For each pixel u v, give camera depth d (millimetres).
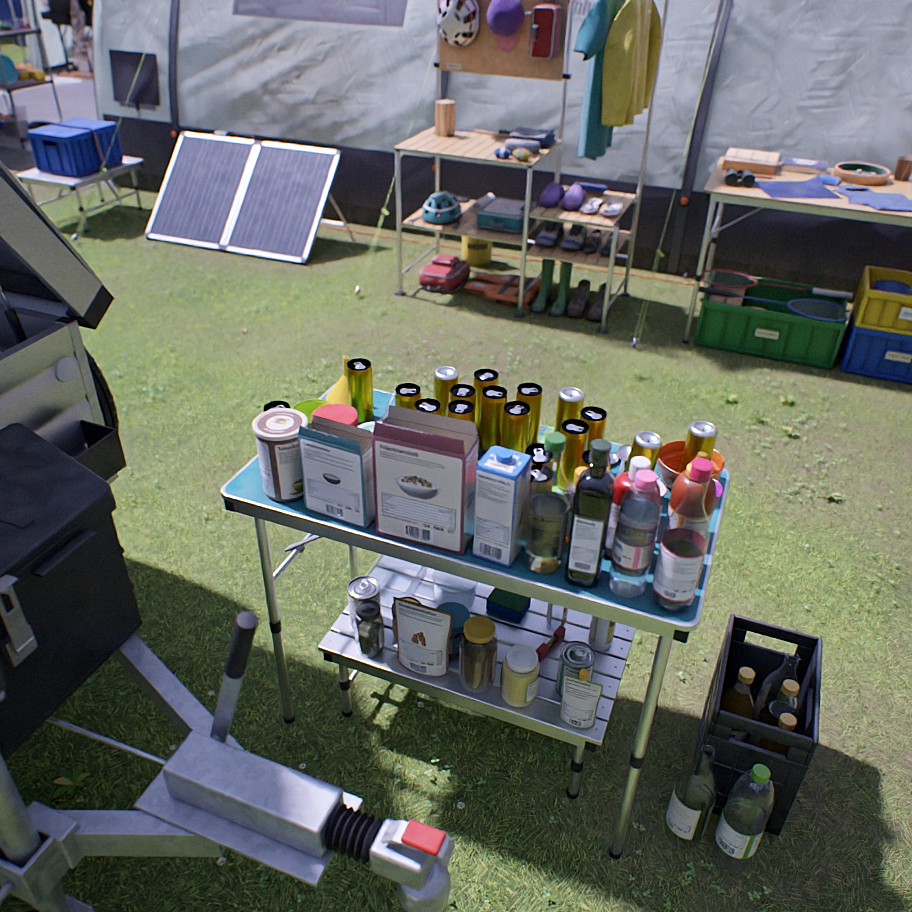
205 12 4866
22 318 1806
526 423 1554
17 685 1338
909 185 3456
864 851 1735
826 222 4040
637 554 1270
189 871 1669
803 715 1759
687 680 2109
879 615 2319
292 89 4809
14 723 1352
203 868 1675
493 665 1715
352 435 1414
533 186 4509
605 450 1208
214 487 2755
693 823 1672
